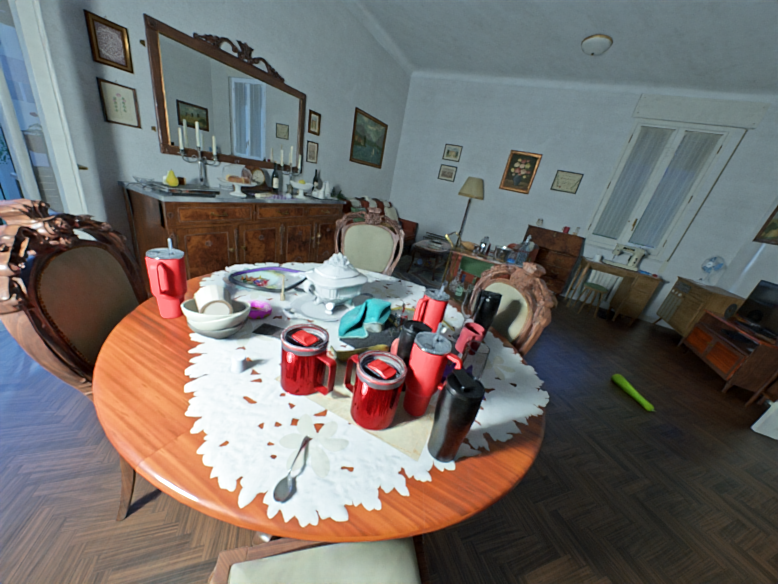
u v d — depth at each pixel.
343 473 0.528
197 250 2.084
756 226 3.657
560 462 1.602
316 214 3.134
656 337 3.843
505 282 1.404
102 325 0.831
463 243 2.839
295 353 0.622
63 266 0.755
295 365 0.635
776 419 2.167
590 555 1.189
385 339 0.982
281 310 1.033
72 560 0.886
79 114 1.682
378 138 4.618
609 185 4.179
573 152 4.249
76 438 1.217
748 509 1.558
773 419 2.175
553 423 1.886
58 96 1.241
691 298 3.663
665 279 4.212
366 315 1.014
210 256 2.189
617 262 4.089
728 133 3.543
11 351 1.566
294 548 0.672
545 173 4.473
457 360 0.608
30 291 0.650
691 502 1.528
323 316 1.042
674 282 4.178
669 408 2.320
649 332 3.977
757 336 2.615
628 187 4.064
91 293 0.816
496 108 4.505
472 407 0.517
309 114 3.191
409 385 0.655
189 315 0.715
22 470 1.074
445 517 0.494
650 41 2.852
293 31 2.710
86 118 1.712
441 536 1.146
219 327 0.740
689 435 2.050
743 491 1.669
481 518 1.240
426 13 3.179
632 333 3.802
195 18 2.018
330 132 3.600
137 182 2.013
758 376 2.599
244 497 0.460
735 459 1.910
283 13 2.567
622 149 4.006
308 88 3.079
